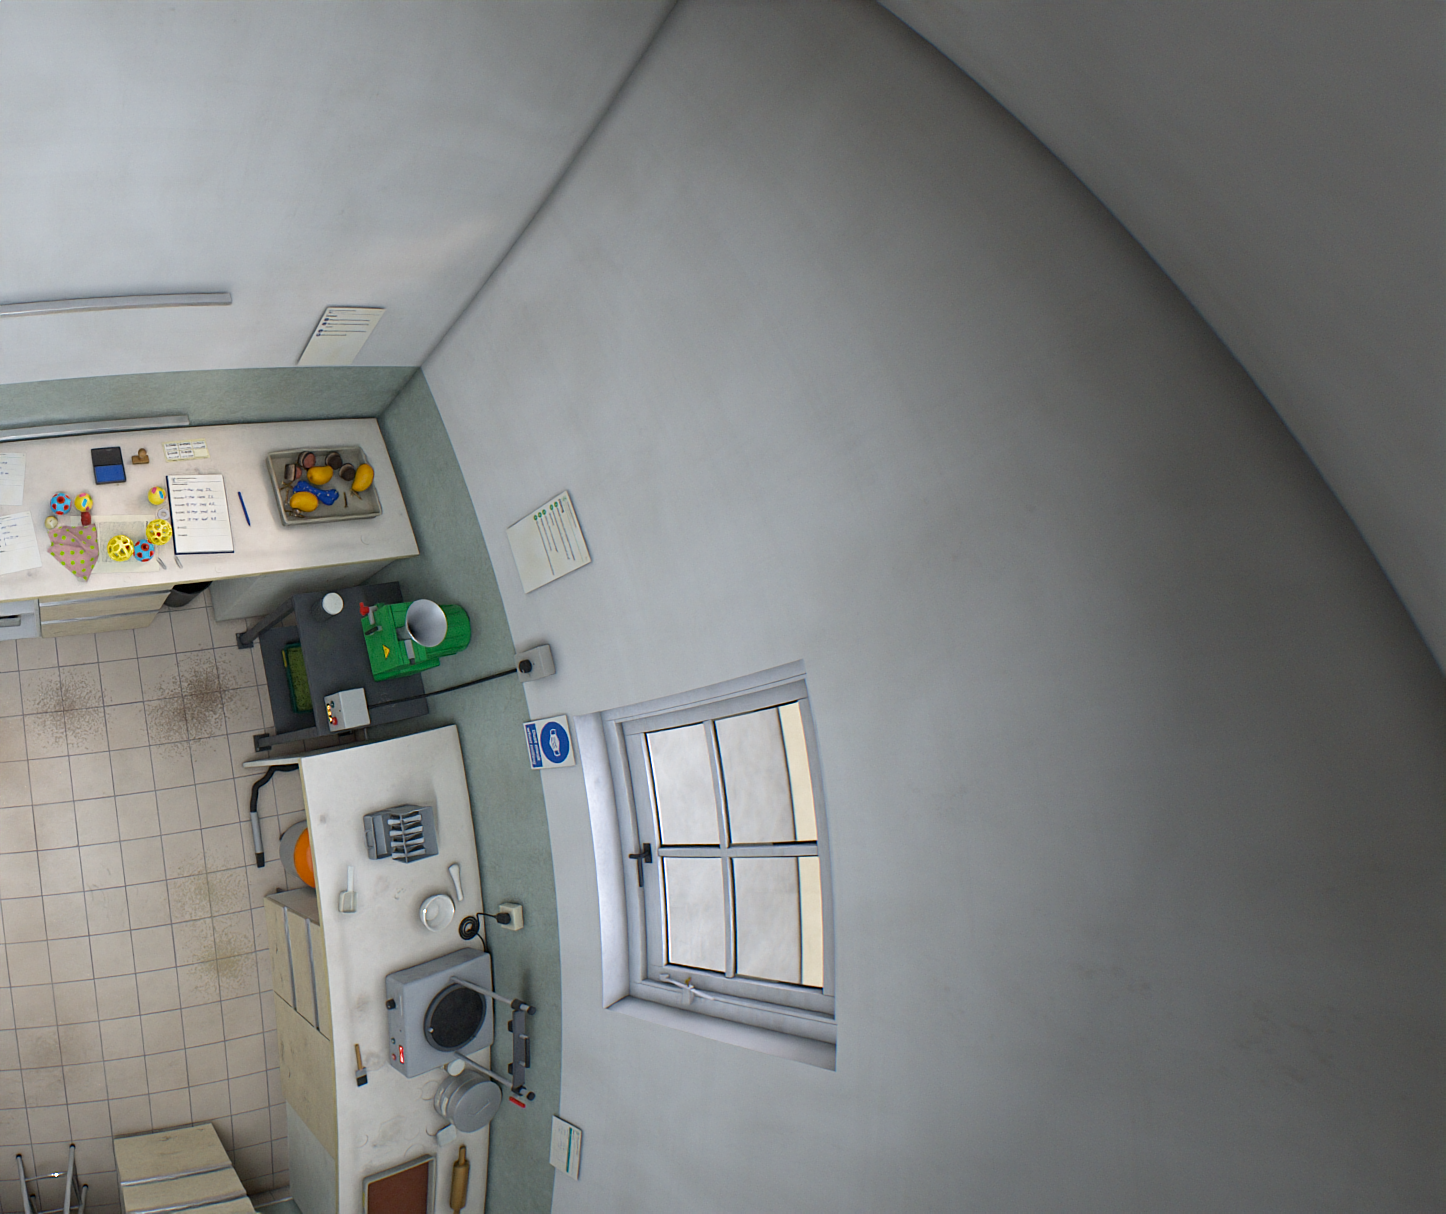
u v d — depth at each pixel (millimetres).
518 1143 1264
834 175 443
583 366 1257
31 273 1501
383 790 1905
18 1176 2070
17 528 2160
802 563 688
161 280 1566
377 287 1613
